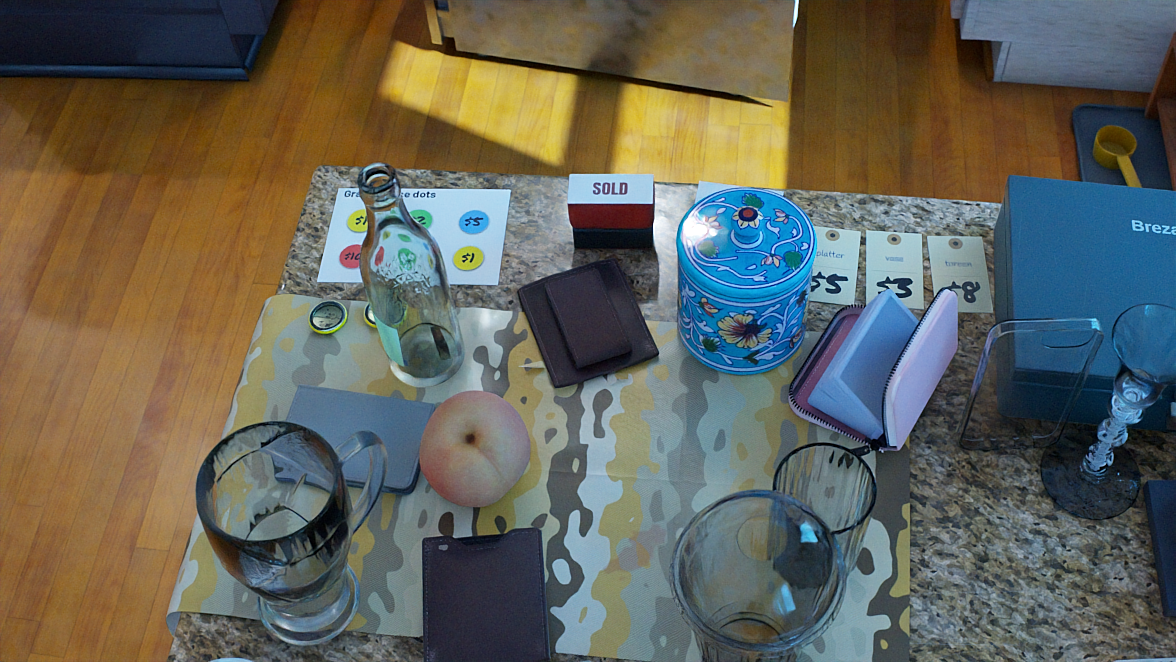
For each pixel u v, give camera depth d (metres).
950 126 2.321
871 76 2.401
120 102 2.499
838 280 1.037
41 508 2.004
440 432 0.899
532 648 0.864
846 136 2.322
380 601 0.910
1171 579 0.865
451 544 0.913
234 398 1.022
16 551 1.964
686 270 0.930
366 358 1.025
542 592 0.888
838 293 1.030
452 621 0.877
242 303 2.202
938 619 0.876
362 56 2.518
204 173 2.376
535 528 0.917
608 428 0.975
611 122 2.376
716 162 2.306
